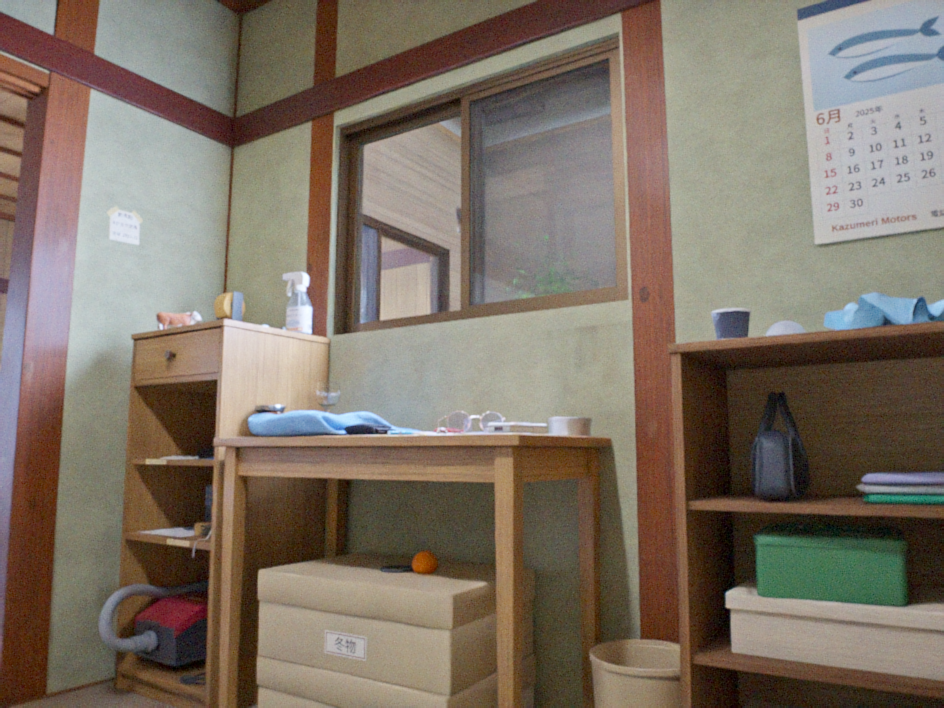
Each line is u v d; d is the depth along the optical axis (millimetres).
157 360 2084
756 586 1310
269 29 2630
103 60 2226
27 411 1980
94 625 2097
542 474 1481
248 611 1921
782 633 1199
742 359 1385
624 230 1792
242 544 1800
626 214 1762
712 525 1393
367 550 2089
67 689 2008
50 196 2075
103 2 2260
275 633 1671
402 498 2041
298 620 1639
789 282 1534
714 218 1640
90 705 1885
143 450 2150
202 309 2504
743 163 1617
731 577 1488
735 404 1550
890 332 1107
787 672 1147
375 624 1525
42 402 2016
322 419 1671
